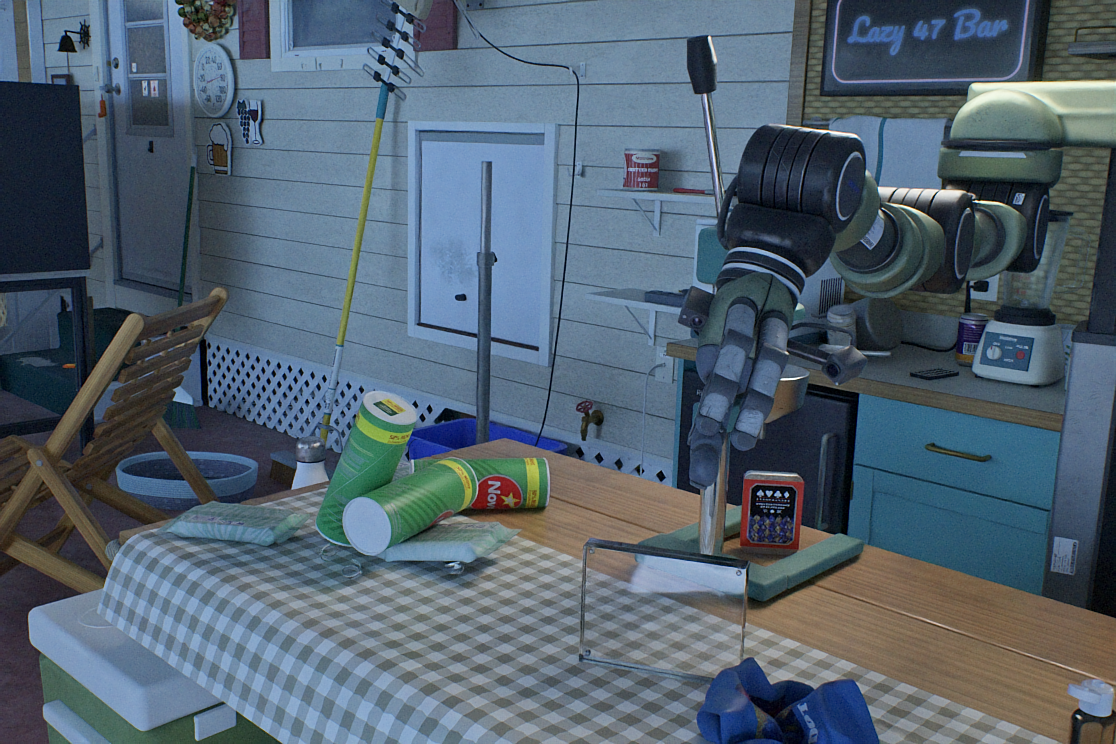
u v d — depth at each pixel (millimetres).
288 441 5072
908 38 2779
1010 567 2294
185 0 5102
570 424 3870
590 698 974
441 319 4291
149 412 3285
